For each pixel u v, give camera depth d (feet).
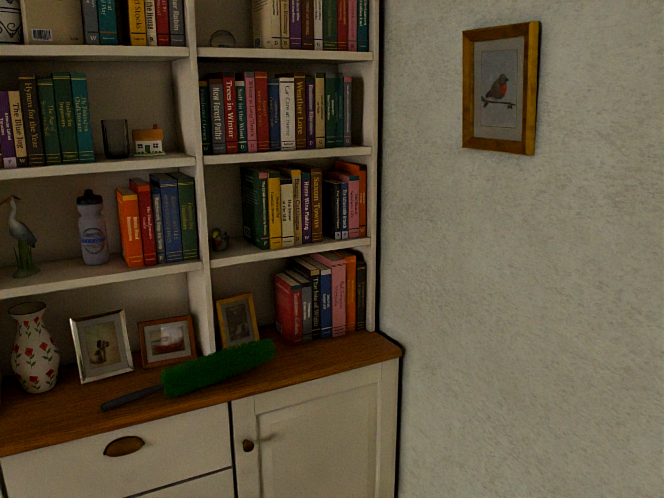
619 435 3.651
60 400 4.786
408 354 5.825
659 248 3.249
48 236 5.096
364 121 5.731
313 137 5.431
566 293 3.911
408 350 5.815
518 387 4.451
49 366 4.853
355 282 6.067
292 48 5.102
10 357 4.839
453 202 4.876
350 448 5.834
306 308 5.820
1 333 5.088
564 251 3.881
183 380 4.845
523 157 4.101
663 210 3.197
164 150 5.417
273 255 5.426
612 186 3.477
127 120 5.191
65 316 5.331
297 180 5.465
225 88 4.894
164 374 4.940
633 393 3.522
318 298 5.894
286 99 5.201
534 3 3.812
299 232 5.608
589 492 3.928
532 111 3.903
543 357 4.176
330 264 5.880
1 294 4.360
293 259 6.165
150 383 5.090
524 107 3.929
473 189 4.628
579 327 3.846
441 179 4.980
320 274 5.826
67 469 4.447
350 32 5.345
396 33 5.278
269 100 5.145
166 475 4.886
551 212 3.938
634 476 3.579
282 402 5.289
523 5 3.900
